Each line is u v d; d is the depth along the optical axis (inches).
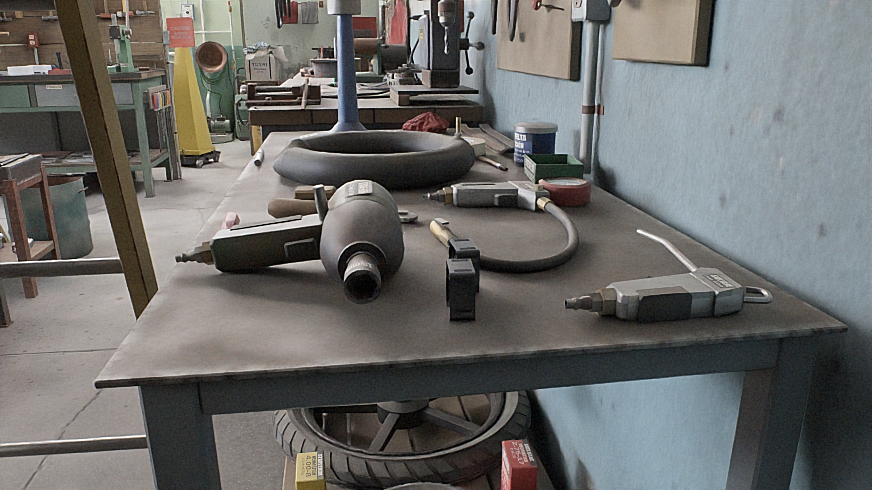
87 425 73.20
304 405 18.55
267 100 69.00
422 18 72.40
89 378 83.65
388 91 84.06
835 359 21.99
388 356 17.93
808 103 22.74
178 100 224.38
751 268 26.53
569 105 46.81
